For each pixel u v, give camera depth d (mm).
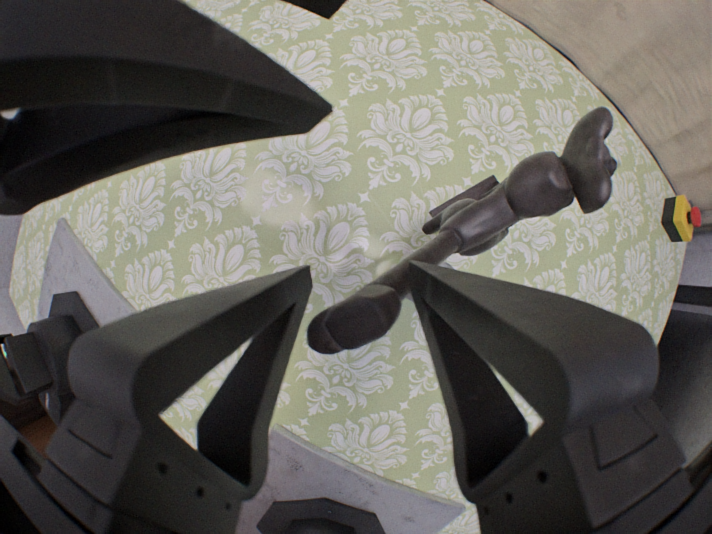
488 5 296
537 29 289
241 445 50
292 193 296
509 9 284
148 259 293
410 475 304
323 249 297
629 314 308
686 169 246
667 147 263
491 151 300
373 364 300
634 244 306
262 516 284
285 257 297
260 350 69
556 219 302
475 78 298
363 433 301
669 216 286
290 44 292
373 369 300
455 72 297
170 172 292
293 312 81
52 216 286
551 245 303
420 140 298
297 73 294
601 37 213
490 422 50
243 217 295
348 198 297
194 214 294
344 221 297
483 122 299
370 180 297
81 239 289
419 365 301
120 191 290
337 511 279
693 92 136
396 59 296
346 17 293
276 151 295
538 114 300
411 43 296
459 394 57
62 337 225
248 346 70
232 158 294
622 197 305
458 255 300
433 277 68
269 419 61
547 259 303
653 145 289
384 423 302
